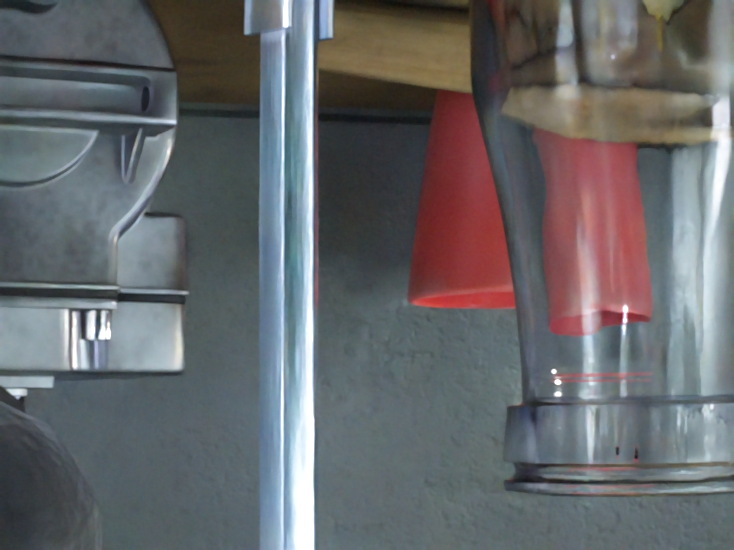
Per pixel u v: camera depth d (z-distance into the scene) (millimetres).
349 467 789
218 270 783
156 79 430
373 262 799
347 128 802
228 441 777
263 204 248
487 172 662
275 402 245
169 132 448
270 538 244
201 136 786
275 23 247
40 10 430
